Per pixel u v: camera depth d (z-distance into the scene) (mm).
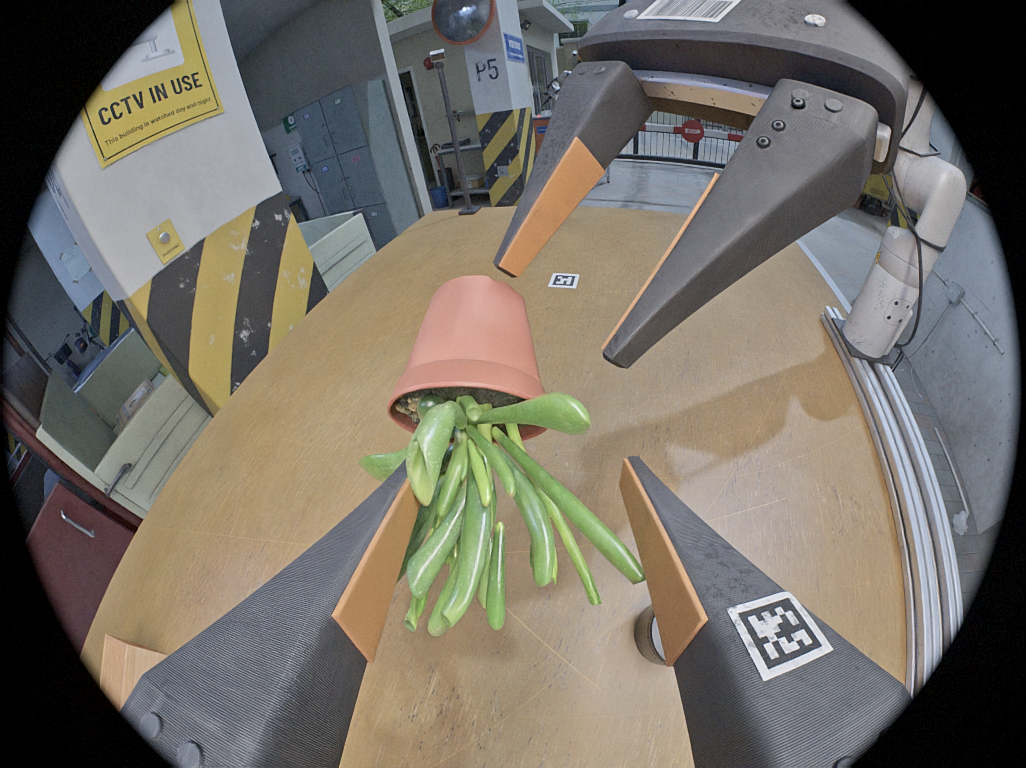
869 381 336
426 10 2107
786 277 588
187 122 349
